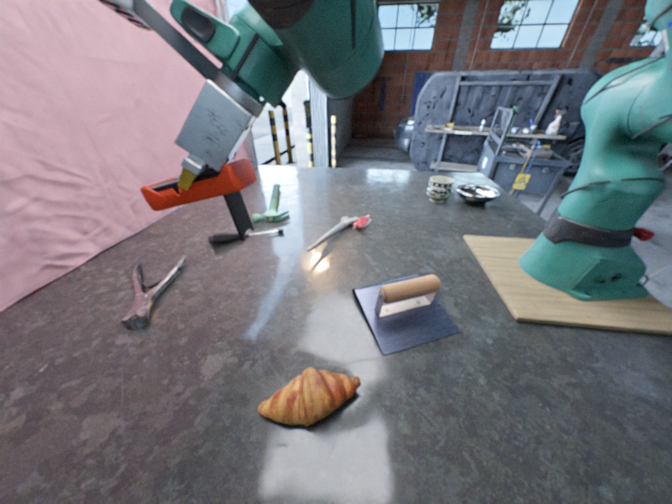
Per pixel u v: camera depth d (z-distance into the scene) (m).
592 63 6.109
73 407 0.308
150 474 0.254
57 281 0.513
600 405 0.313
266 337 0.397
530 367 0.356
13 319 0.426
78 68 0.532
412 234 0.693
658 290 1.805
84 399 0.316
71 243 0.544
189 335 0.400
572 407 0.310
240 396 0.320
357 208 0.849
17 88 0.445
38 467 0.258
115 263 0.568
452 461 0.264
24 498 0.238
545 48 6.071
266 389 0.328
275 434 0.284
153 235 0.681
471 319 0.431
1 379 0.337
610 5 5.512
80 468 0.258
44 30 0.474
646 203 0.378
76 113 0.534
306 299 0.471
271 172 1.232
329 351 0.376
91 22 0.552
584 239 0.429
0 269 0.441
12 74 0.437
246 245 0.638
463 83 2.918
